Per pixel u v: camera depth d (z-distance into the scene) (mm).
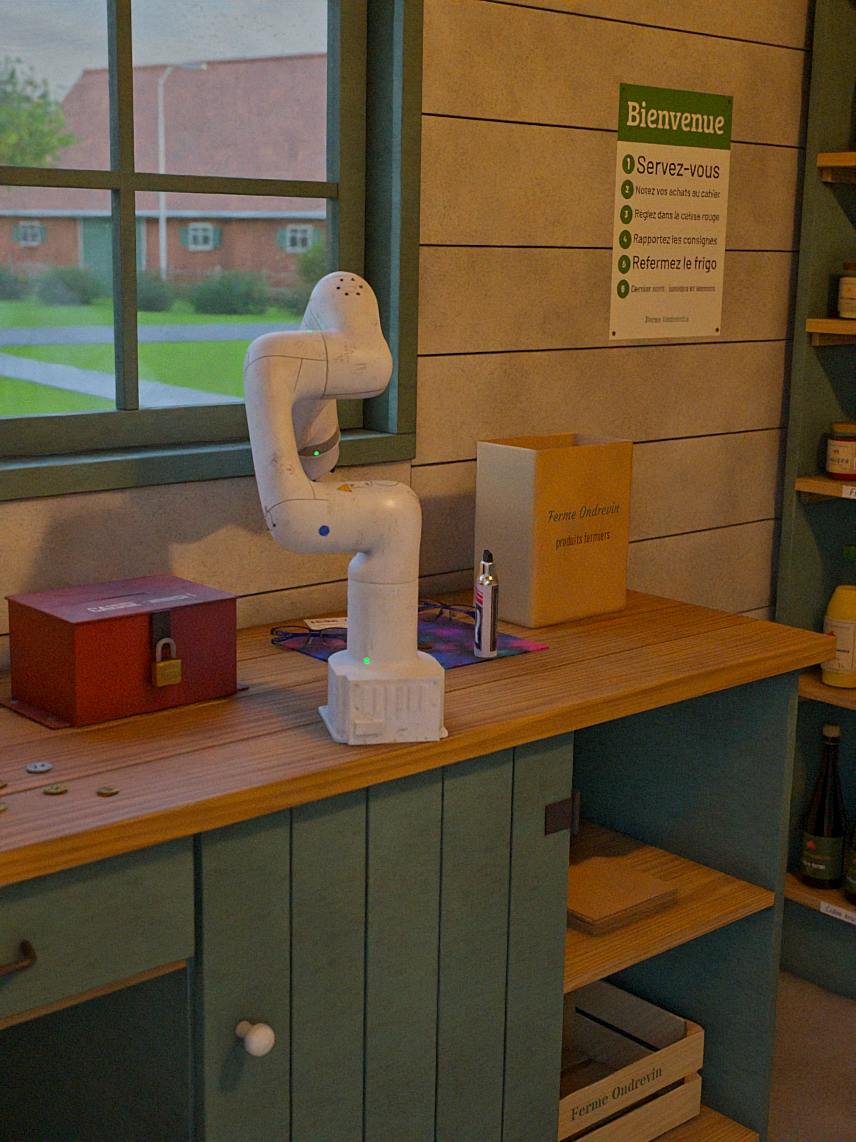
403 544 1749
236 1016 1671
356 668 1772
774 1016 2414
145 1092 1747
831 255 2961
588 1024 2635
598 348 2678
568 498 2288
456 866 1858
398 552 1748
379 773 1717
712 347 2866
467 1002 1911
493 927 1919
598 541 2347
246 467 2208
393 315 2355
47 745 1723
